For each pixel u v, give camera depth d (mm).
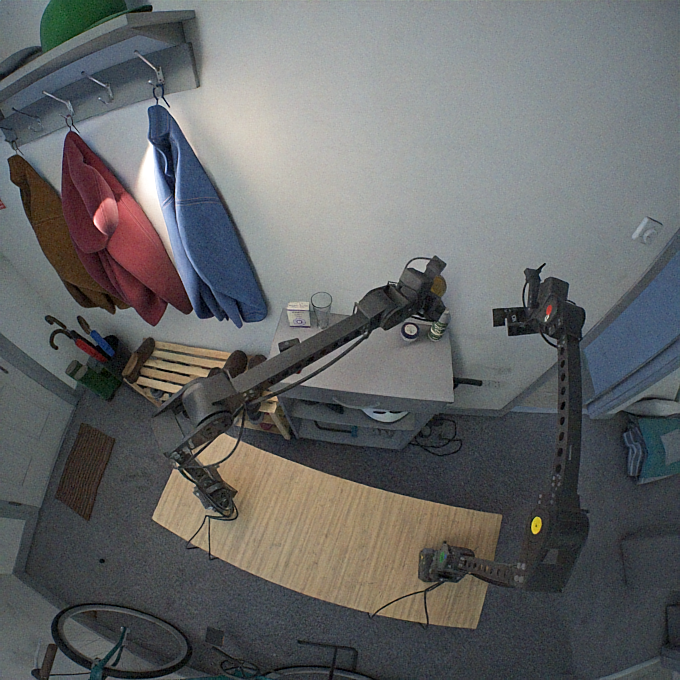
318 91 495
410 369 975
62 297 1303
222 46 407
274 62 443
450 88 450
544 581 278
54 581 984
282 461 879
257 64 446
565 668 793
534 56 346
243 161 651
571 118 422
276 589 1205
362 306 591
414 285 610
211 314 1099
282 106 528
